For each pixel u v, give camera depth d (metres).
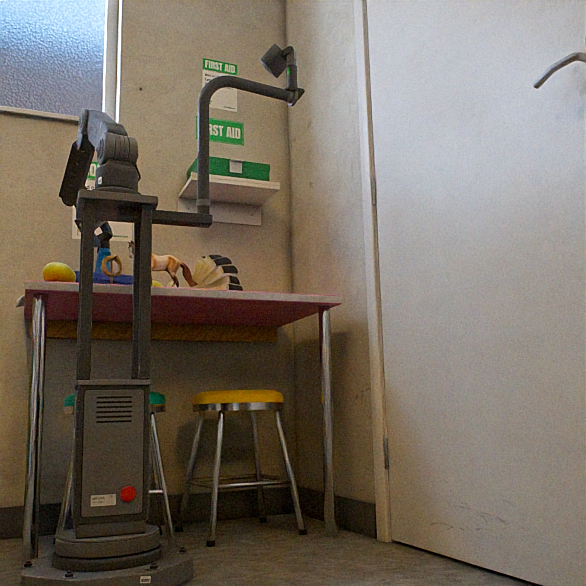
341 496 2.191
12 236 2.305
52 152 2.409
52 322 2.282
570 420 1.306
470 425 1.597
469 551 1.577
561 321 1.341
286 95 1.944
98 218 1.755
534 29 1.451
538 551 1.369
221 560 1.731
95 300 1.935
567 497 1.304
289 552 1.808
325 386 2.099
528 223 1.443
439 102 1.781
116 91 2.643
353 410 2.157
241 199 2.608
